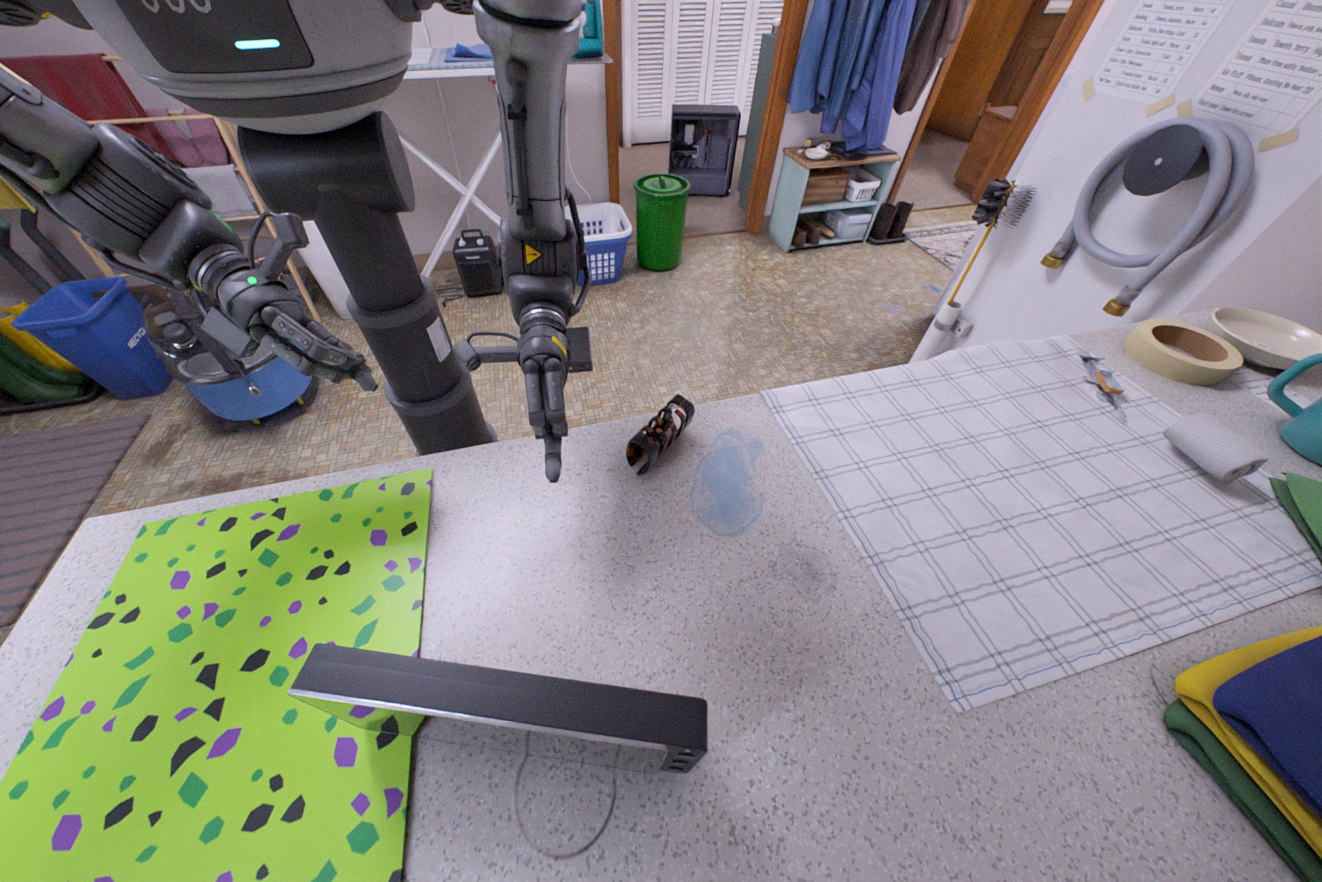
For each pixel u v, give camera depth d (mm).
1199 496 424
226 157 1764
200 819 264
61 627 340
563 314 341
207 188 1737
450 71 1576
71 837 259
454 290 2332
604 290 2342
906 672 323
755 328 2125
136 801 269
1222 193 651
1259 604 356
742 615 349
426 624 343
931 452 457
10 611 1216
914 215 2993
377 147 445
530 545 388
